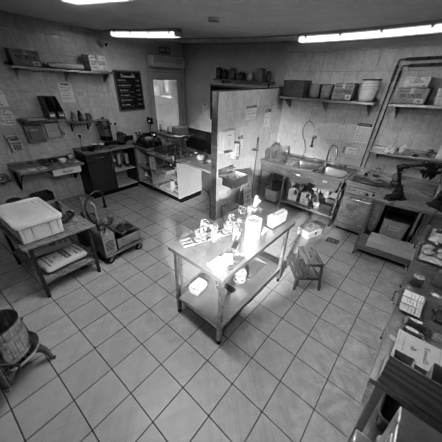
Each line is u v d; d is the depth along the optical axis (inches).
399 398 57.20
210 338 105.07
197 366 95.58
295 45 179.48
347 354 102.66
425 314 75.97
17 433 80.08
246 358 98.76
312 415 84.93
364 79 155.39
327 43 167.98
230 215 98.99
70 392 88.40
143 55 215.78
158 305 118.36
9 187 179.92
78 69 179.28
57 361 96.76
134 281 130.91
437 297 81.88
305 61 180.36
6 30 156.59
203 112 252.36
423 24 113.51
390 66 154.64
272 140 207.62
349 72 167.12
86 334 105.65
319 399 88.80
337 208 192.92
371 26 121.09
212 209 183.18
